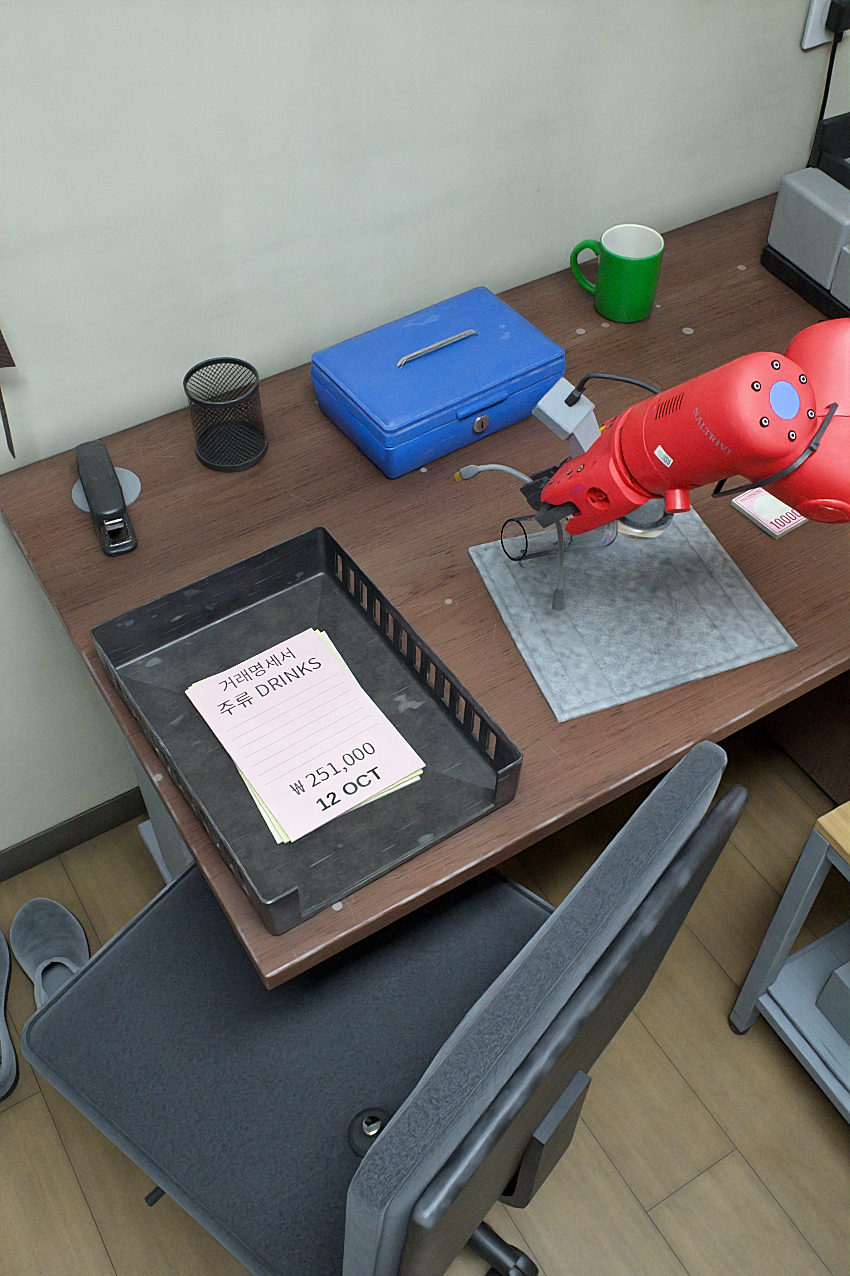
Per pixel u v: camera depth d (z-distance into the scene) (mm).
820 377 851
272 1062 1205
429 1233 742
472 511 1339
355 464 1389
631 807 1951
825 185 1534
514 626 1225
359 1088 1190
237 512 1338
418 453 1361
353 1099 1183
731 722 1153
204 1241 1535
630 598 1250
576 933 830
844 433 837
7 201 1181
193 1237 1538
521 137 1464
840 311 1543
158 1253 1526
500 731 1066
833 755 1876
